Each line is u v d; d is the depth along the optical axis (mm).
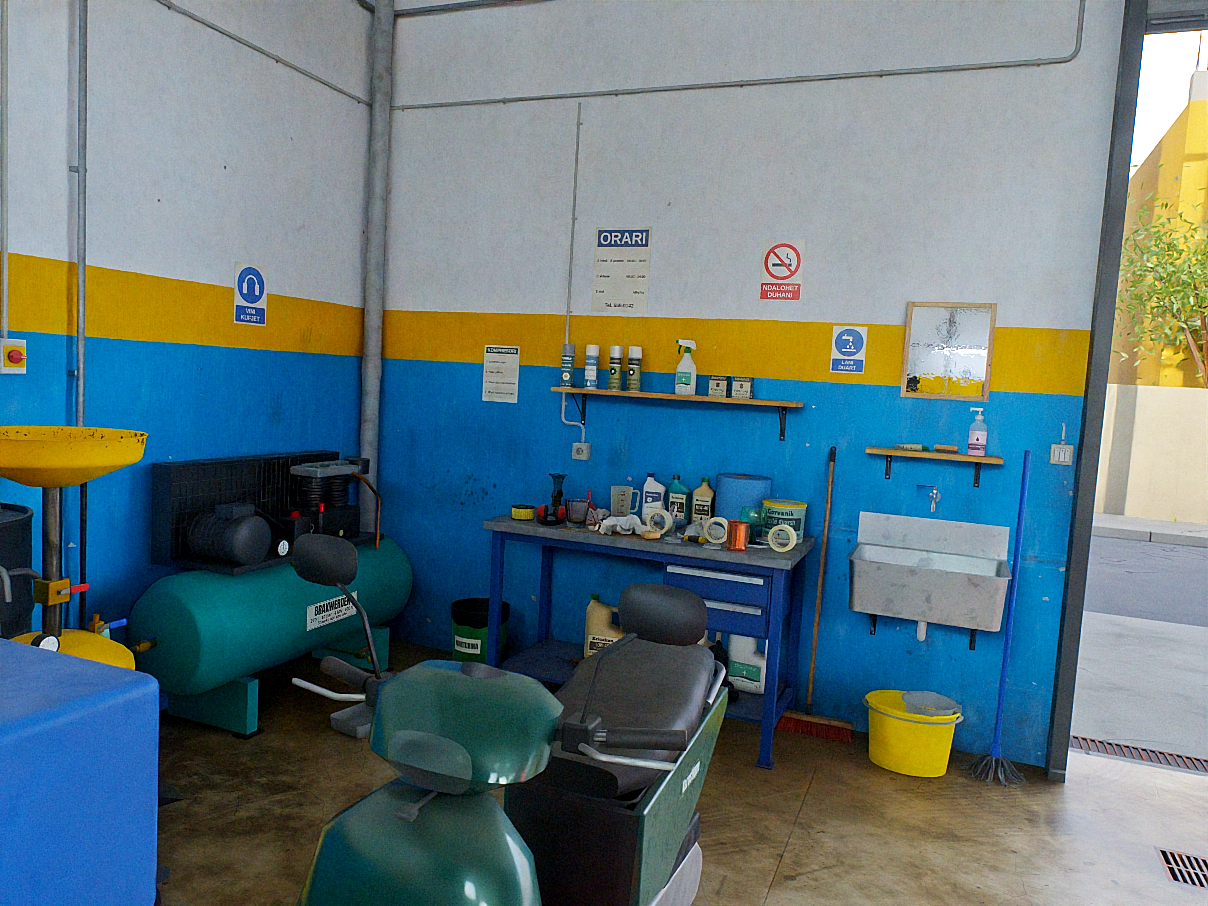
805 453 4056
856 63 3875
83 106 3191
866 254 3905
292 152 4250
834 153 3932
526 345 4561
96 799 615
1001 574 3661
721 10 4084
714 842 2975
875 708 3665
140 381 3571
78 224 3223
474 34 4571
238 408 4070
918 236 3821
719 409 4197
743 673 3929
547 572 4507
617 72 4291
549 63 4423
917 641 3919
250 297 4077
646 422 4339
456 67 4622
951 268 3778
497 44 4525
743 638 3922
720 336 4174
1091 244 3576
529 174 4499
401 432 4882
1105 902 2751
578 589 4530
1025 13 3618
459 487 4762
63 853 595
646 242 4283
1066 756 3599
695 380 4061
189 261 3744
